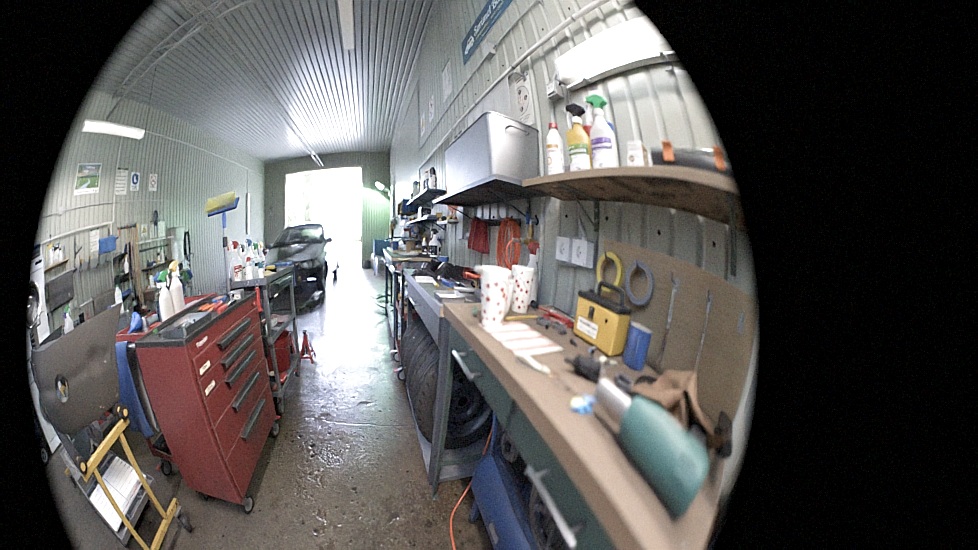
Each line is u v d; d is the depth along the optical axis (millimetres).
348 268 9252
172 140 2471
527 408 365
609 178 344
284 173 7813
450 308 804
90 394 295
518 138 782
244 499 909
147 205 2297
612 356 461
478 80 1213
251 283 1411
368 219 8780
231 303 1027
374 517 1044
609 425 255
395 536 951
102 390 366
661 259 319
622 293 416
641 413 175
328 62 2723
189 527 682
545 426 311
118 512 277
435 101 2272
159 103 1549
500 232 1223
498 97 916
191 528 694
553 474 297
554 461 300
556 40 420
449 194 1330
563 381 379
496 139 785
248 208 6668
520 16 511
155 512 663
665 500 96
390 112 4960
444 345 978
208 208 1134
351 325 3504
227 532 799
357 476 1276
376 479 1263
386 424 1690
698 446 71
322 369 2369
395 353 2500
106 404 385
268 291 1492
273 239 8537
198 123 3030
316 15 1545
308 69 2822
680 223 223
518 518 626
